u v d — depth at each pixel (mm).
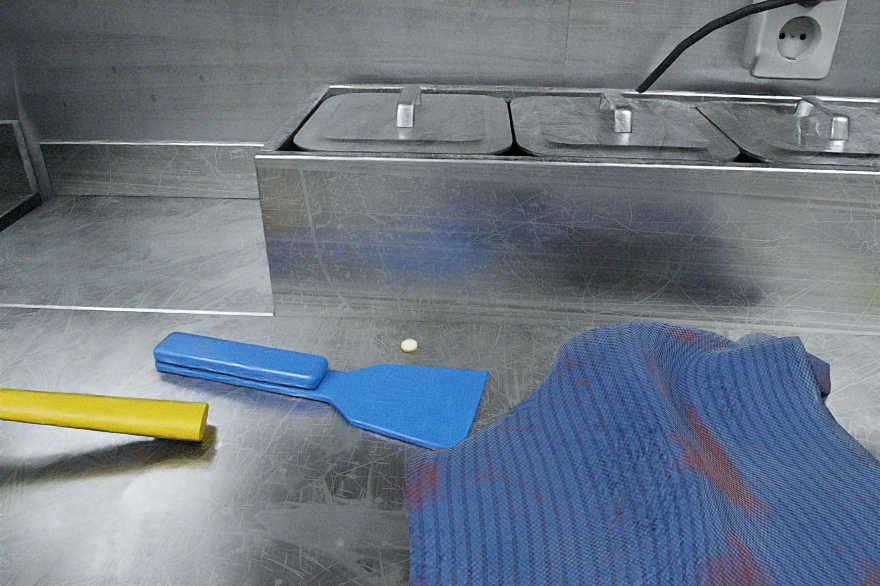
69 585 299
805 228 452
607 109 562
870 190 436
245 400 418
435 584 300
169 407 381
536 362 456
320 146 475
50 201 706
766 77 605
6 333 481
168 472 363
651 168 437
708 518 304
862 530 323
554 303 491
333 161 446
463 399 413
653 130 508
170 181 707
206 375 433
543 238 466
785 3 524
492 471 352
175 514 337
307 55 651
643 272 475
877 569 305
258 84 667
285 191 458
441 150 468
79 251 600
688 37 574
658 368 387
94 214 675
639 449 340
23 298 526
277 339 478
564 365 399
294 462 371
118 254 595
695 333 408
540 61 643
